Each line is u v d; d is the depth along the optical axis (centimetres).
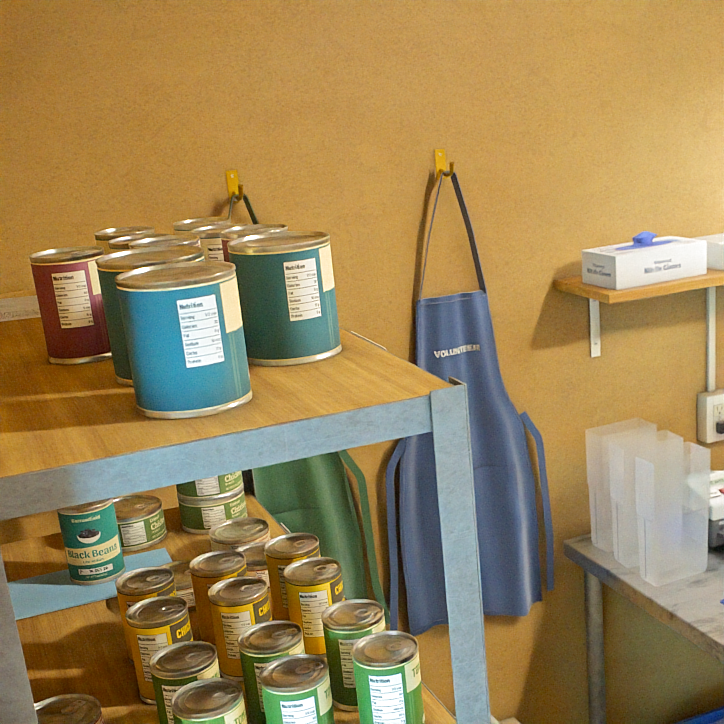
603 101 246.5
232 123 214.2
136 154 208.3
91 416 102.1
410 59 225.6
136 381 100.5
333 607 126.5
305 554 141.5
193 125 211.2
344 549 245.8
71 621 150.2
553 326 256.3
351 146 225.2
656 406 274.7
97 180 206.6
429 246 238.1
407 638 118.7
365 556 251.3
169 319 96.7
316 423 97.6
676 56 251.3
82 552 158.1
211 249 139.6
